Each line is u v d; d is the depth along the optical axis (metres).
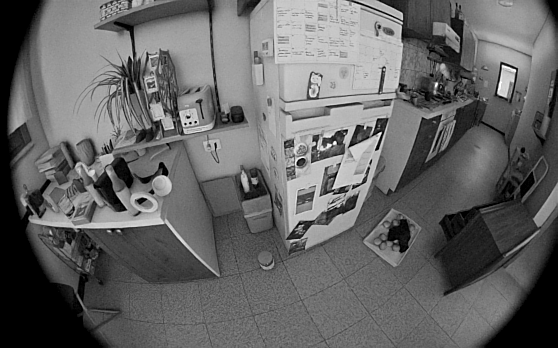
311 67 0.471
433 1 0.906
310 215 0.805
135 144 0.622
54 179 0.317
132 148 0.603
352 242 1.058
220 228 1.156
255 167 1.290
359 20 0.454
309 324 0.547
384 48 0.547
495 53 2.254
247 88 1.013
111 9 0.319
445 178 1.536
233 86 0.971
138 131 0.741
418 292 0.582
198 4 0.586
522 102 1.712
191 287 0.674
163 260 0.555
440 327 0.275
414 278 0.687
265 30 0.542
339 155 0.686
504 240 0.284
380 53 0.549
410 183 1.559
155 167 0.671
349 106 0.595
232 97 0.997
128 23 0.470
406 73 1.571
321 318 0.578
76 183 0.345
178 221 0.569
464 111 1.738
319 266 0.908
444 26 0.917
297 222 0.788
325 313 0.606
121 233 0.370
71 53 0.336
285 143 0.546
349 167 0.745
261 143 0.991
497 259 0.243
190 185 0.911
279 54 0.410
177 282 0.674
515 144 1.408
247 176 1.237
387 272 0.790
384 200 1.400
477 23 1.804
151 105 0.538
